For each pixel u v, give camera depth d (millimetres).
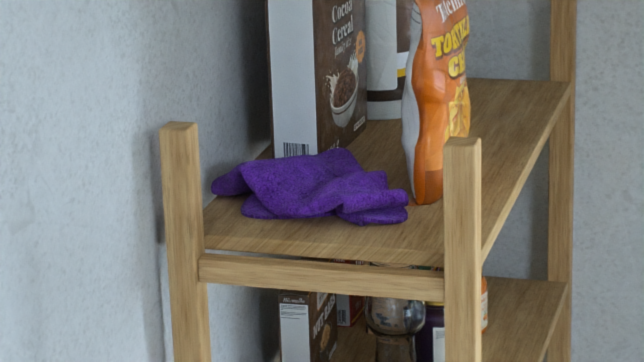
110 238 1683
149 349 1806
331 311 2204
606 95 2404
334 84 2019
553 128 2376
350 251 1761
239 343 2107
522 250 2519
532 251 2515
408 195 1905
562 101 2269
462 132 1913
